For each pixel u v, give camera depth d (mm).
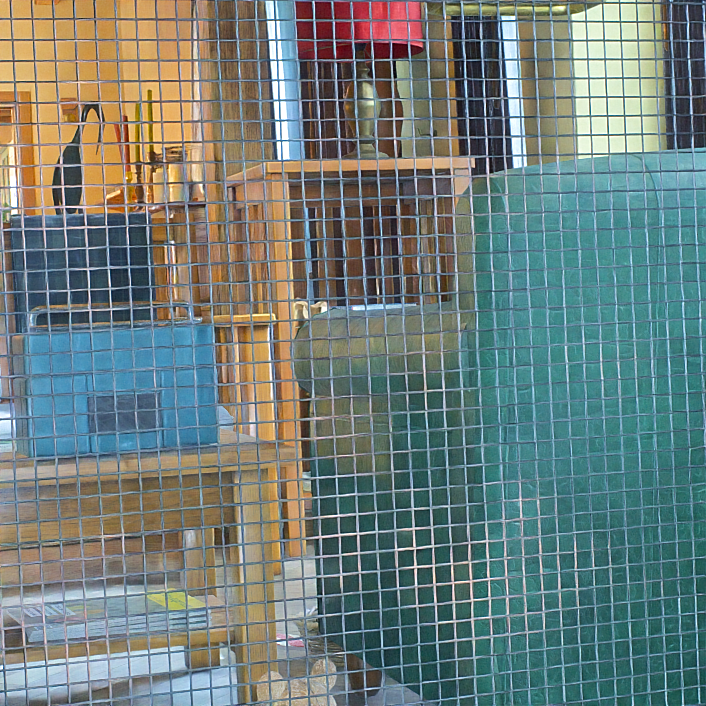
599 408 1962
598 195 1931
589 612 2000
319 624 2733
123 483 2494
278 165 4208
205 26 4807
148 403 2553
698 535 2015
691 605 2028
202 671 2945
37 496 643
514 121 4337
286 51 6733
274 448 2524
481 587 2001
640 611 2013
